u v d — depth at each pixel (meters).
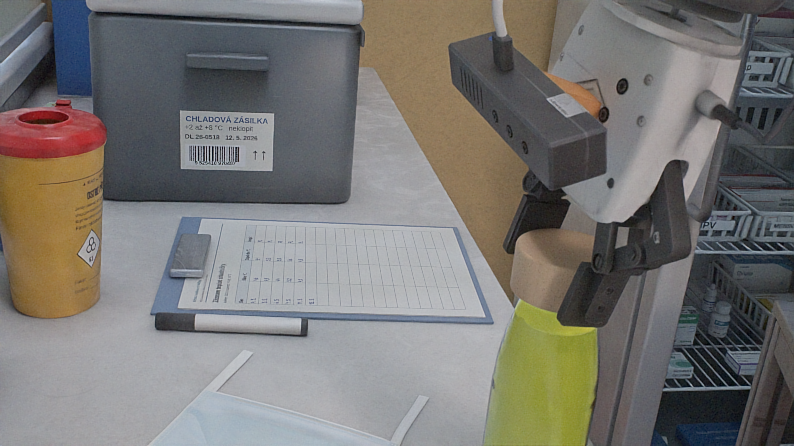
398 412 0.702
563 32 1.735
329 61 1.020
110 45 0.975
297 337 0.795
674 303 1.363
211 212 1.040
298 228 1.007
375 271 0.921
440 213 1.093
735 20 0.440
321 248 0.962
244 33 0.993
